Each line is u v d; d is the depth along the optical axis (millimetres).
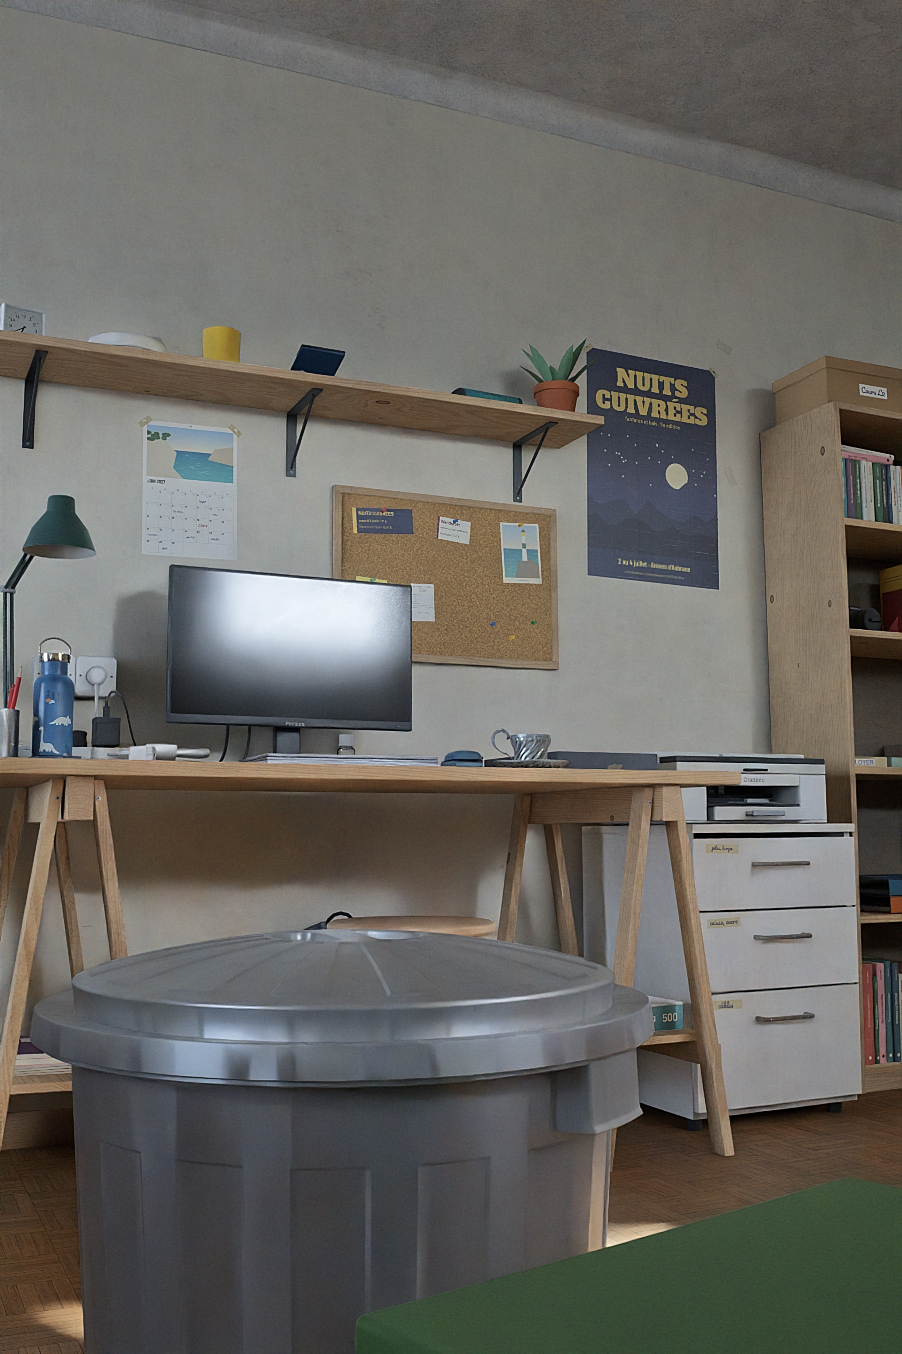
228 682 2661
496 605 3125
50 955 2631
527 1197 820
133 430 2822
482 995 816
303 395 2856
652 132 3465
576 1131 826
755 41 3062
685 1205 2152
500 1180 805
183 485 2854
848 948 2860
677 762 2814
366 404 2919
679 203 3514
